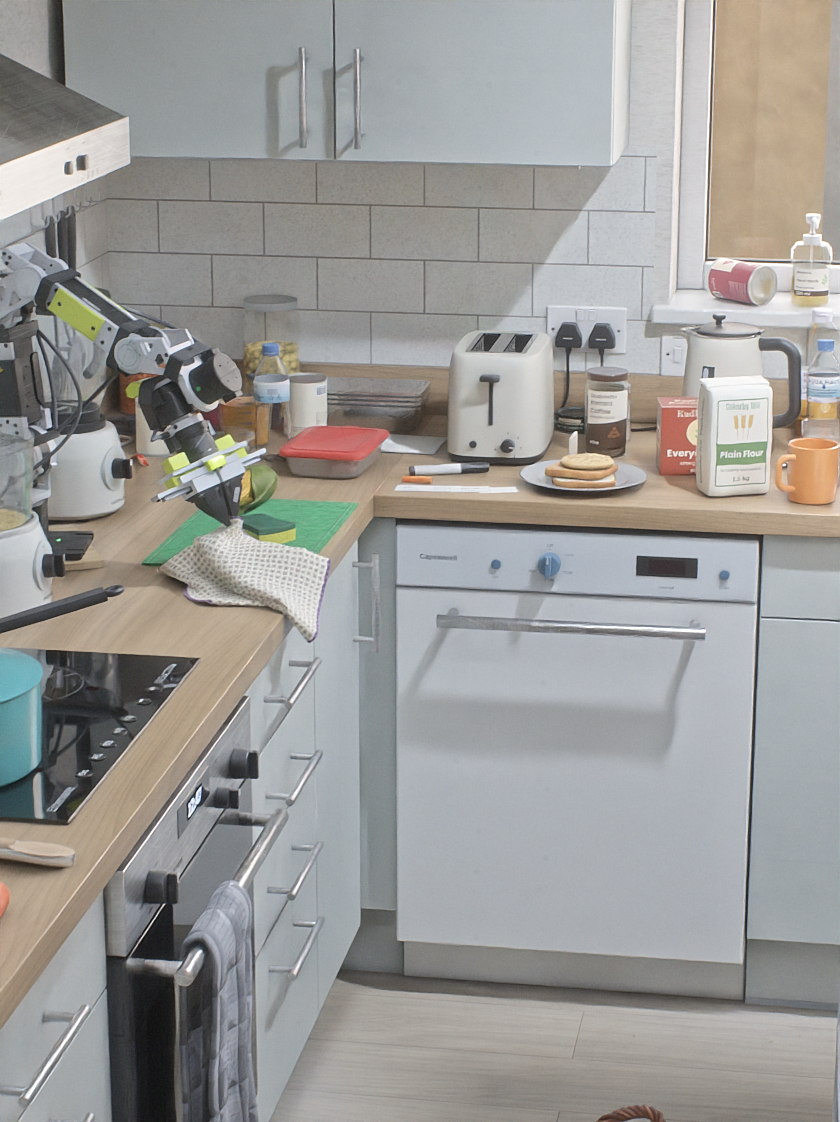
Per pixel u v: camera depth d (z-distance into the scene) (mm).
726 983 4383
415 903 4343
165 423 3599
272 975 3641
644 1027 4288
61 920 2541
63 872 2633
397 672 4232
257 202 4668
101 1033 2776
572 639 4166
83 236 4579
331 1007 4358
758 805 4205
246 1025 3008
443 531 4145
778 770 4182
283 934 3703
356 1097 4048
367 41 4235
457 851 4304
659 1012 4343
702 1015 4333
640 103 4510
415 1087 4081
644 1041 4239
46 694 3160
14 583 3433
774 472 4296
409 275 4661
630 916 4286
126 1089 2841
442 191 4608
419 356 4700
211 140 4324
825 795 4181
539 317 4644
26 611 3275
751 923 4265
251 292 4718
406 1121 3973
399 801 4295
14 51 4163
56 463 3934
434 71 4231
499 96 4225
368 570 4221
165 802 2922
